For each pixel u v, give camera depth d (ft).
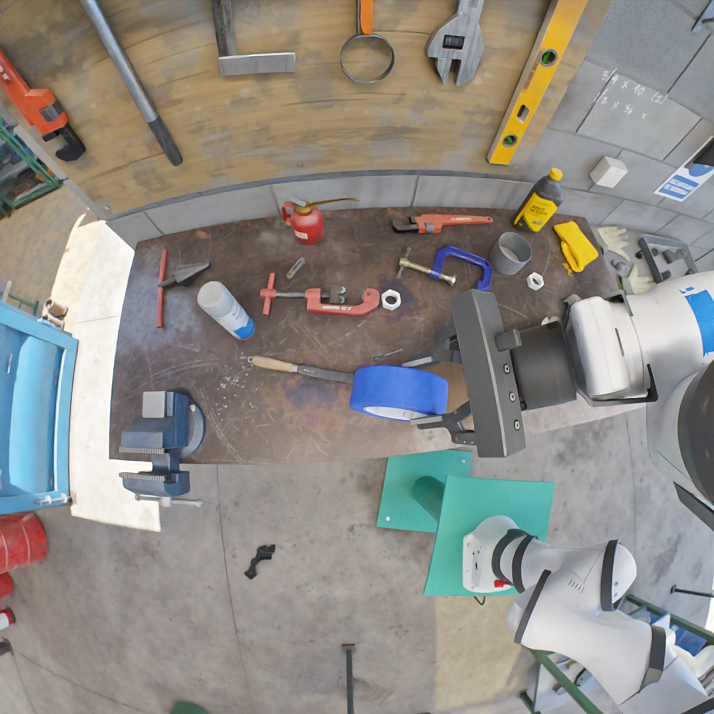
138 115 1.390
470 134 1.854
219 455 2.129
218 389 2.269
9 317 3.551
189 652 3.686
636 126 1.496
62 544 4.173
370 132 1.859
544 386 0.702
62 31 0.675
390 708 3.360
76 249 6.253
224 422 2.200
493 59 1.245
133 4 0.723
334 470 4.779
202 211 2.529
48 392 4.445
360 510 4.586
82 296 5.812
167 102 1.369
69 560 4.079
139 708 3.043
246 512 4.571
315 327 2.406
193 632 3.838
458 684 3.480
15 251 6.467
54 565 3.998
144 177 1.914
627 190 2.257
